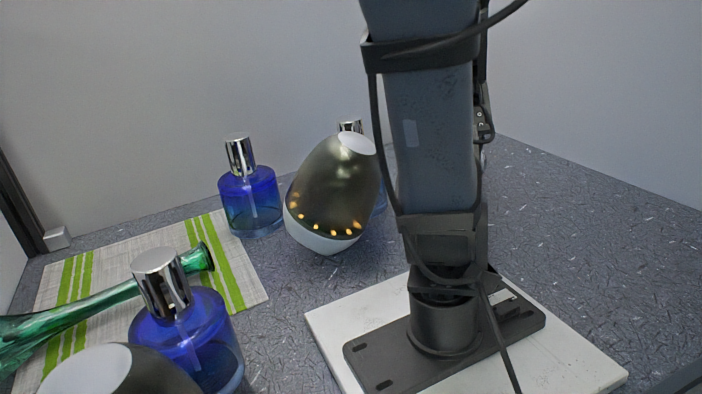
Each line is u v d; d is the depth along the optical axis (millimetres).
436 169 303
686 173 574
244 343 473
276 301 526
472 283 354
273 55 755
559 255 532
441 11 218
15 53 613
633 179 645
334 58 801
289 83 785
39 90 640
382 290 498
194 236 684
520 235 577
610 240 544
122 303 560
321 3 755
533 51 744
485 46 420
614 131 650
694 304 439
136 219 764
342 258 585
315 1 750
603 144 674
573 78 688
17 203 656
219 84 737
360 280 540
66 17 620
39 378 466
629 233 551
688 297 448
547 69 728
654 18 553
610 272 495
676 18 530
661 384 375
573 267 510
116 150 711
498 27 801
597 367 376
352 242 576
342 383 395
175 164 757
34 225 678
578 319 442
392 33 234
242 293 546
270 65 759
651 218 572
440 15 220
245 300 534
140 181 745
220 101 748
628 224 567
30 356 498
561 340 405
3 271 602
